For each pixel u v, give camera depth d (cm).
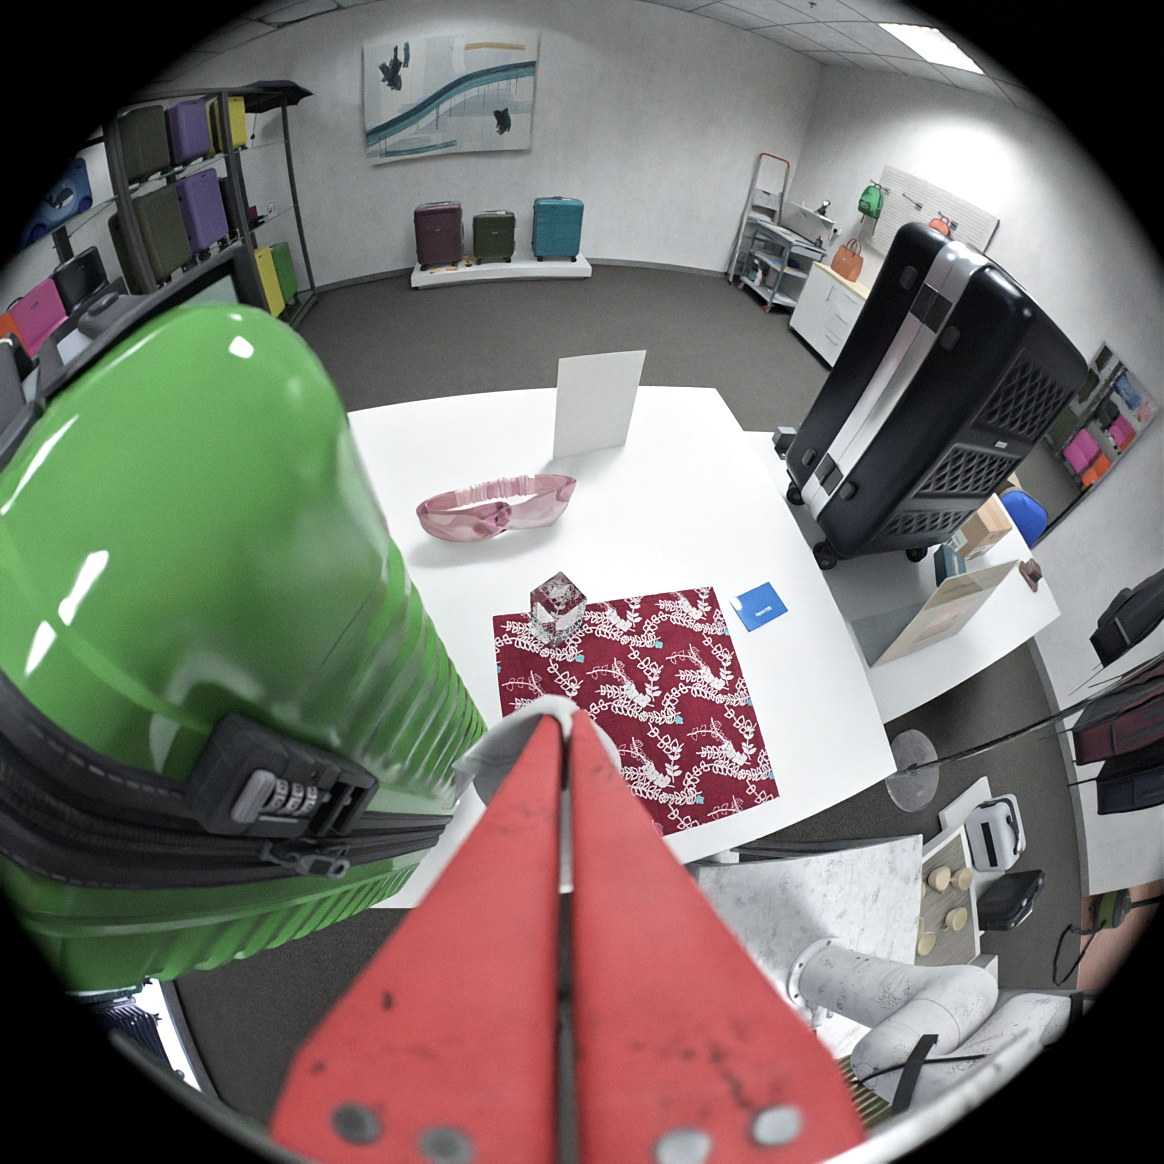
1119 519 106.2
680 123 243.1
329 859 11.8
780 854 87.0
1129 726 35.2
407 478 71.2
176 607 5.6
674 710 54.9
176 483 5.2
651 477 76.5
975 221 135.7
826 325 296.4
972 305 30.9
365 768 16.1
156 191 68.8
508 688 54.4
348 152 210.8
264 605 7.9
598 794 6.6
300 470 7.7
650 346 287.8
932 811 133.1
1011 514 125.4
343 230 281.5
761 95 203.7
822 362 323.5
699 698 56.1
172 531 5.3
